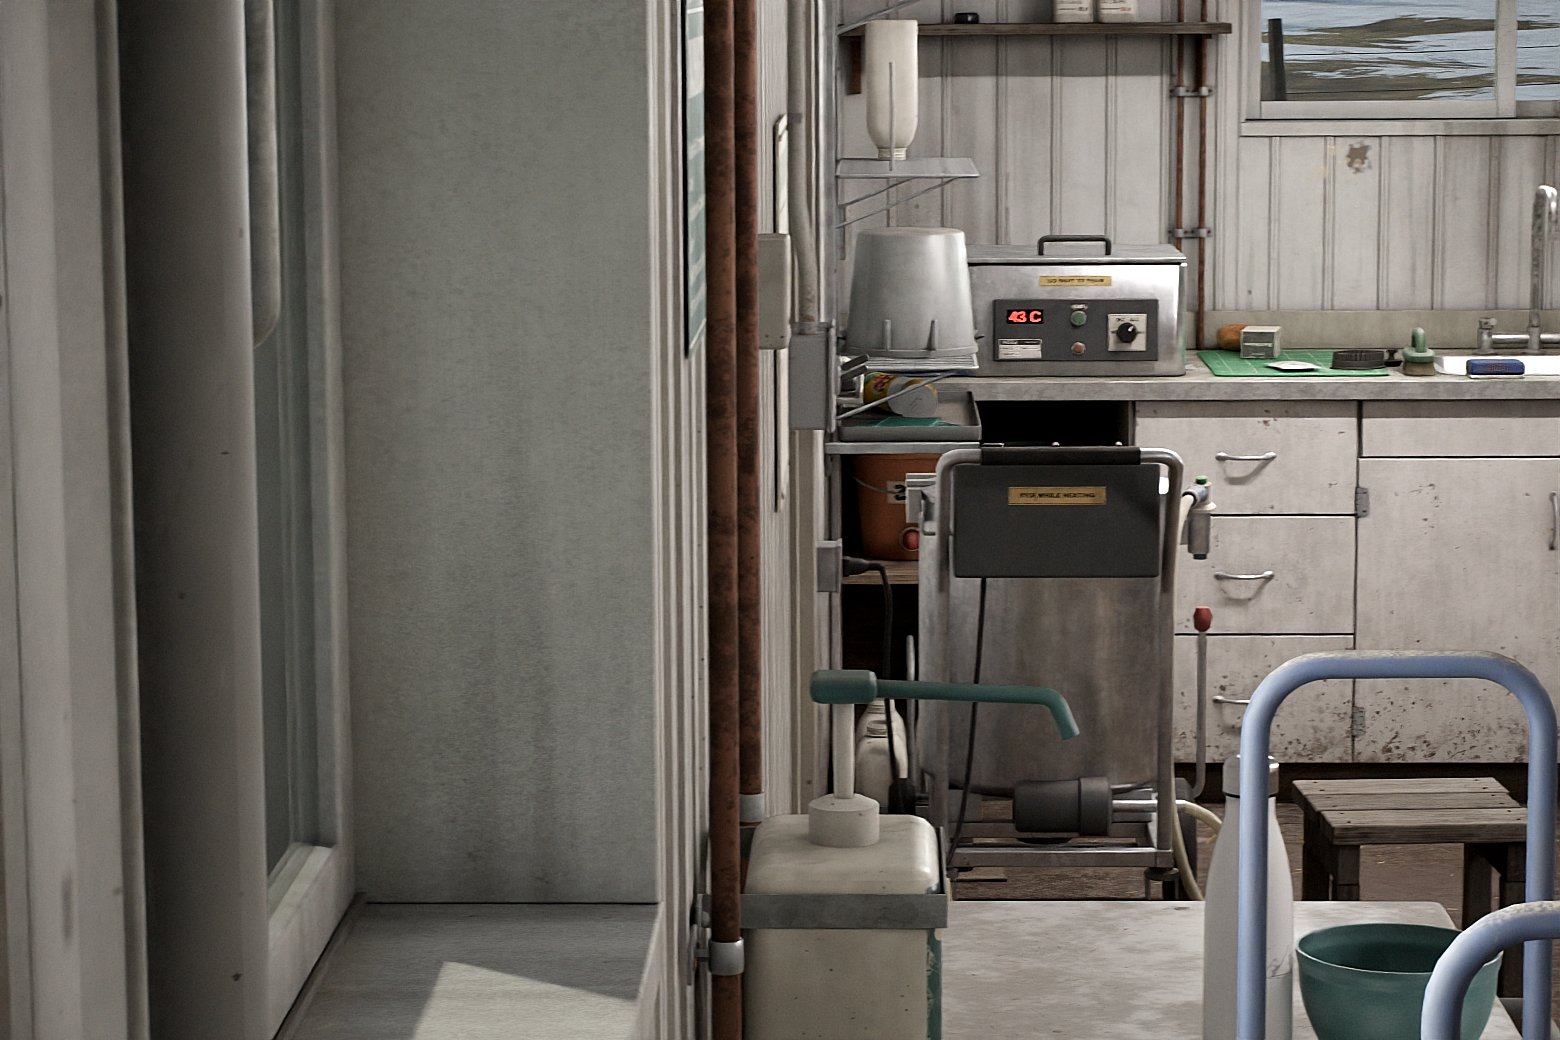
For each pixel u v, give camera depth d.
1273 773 2.883
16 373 0.486
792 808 4.519
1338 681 7.734
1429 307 8.248
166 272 0.463
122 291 0.517
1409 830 5.857
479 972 1.632
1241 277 8.250
